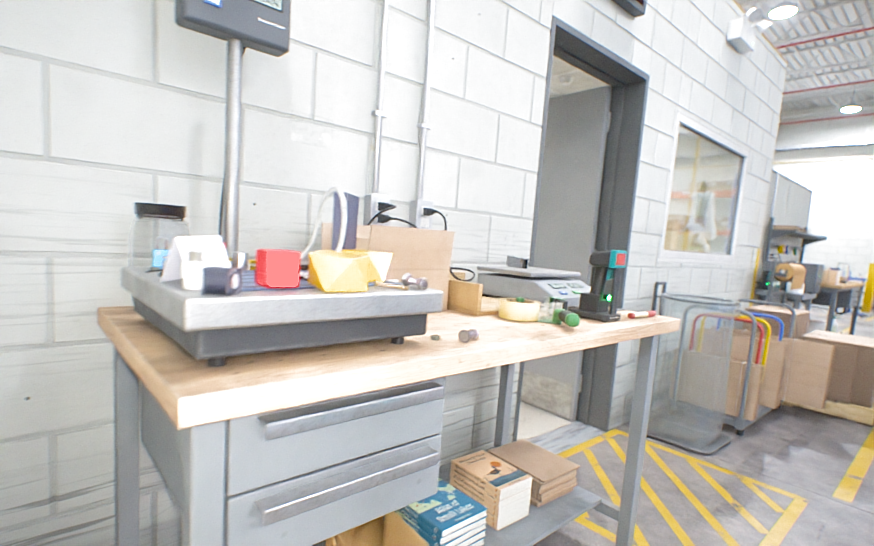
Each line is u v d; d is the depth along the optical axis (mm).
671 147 2971
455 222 1822
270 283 737
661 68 2750
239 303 657
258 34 1079
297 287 770
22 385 1030
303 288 794
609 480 2292
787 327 3700
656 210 2946
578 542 1795
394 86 1558
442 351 886
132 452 1107
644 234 2894
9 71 952
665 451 2672
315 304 735
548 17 2025
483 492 1518
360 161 1512
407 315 887
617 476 2338
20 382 1027
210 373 664
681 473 2418
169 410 601
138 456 1116
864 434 3165
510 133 1962
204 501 650
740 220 4023
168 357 727
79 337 1086
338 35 1405
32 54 974
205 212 1228
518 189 2045
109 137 1074
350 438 801
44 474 1077
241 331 685
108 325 960
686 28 2890
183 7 978
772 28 9069
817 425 3277
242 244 1302
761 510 2115
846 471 2577
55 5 984
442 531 1279
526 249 2138
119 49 1065
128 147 1100
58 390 1073
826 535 1956
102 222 1086
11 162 972
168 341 822
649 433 2867
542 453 1825
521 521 1535
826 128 13211
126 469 1103
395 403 812
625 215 2764
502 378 2039
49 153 1012
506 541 1427
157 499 1244
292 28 1313
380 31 1497
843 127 12939
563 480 1710
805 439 3001
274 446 710
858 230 12763
